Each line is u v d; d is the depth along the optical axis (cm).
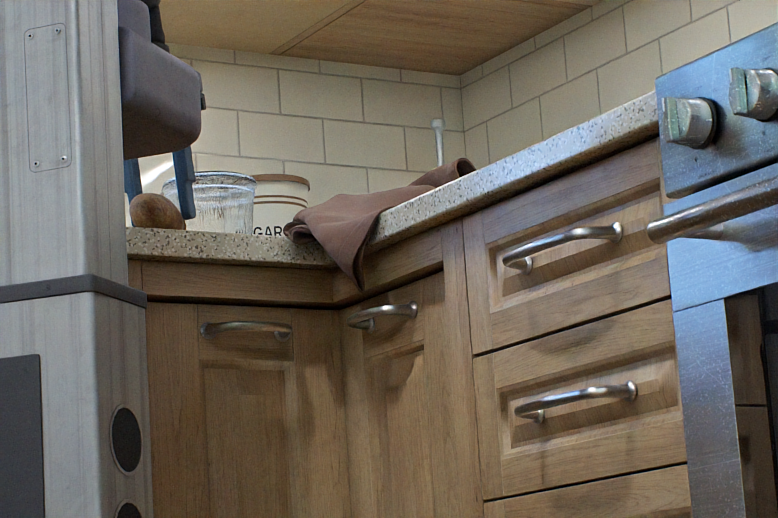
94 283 178.2
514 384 208.4
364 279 230.6
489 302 213.1
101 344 178.3
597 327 196.5
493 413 211.4
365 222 229.3
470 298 216.2
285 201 272.7
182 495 229.4
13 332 180.0
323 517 237.9
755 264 171.0
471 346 216.0
